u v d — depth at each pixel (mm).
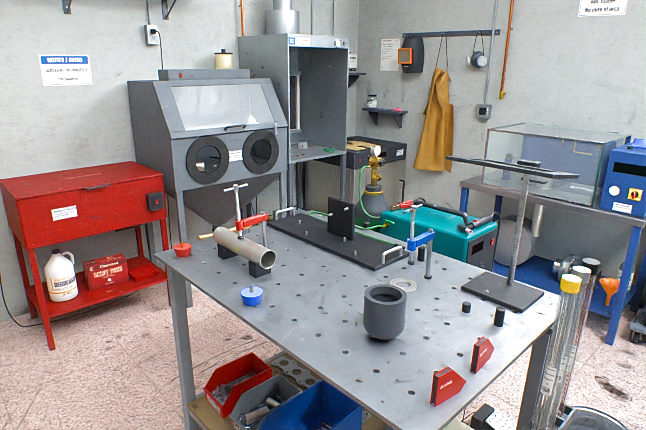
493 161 1339
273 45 3142
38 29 2554
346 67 3467
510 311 1304
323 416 1788
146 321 2806
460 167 3788
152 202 2661
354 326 1226
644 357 2477
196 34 3209
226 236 1604
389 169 4018
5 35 2455
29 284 2752
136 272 2913
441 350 1124
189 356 1808
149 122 2775
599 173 2455
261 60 3276
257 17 3511
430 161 3910
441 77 3725
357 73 4126
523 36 3191
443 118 3727
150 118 2752
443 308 1319
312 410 1790
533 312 1299
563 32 2995
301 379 1988
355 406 1678
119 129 3003
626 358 2470
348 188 3794
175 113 2651
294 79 3813
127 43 2907
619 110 2852
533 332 1201
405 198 4287
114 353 2490
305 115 3929
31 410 2062
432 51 3751
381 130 4328
